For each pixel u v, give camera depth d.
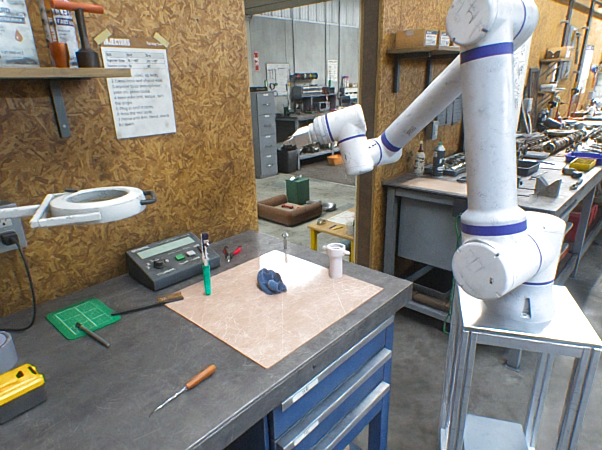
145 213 1.363
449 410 1.637
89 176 1.209
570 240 3.317
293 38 7.253
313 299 1.156
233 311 1.107
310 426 0.991
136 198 0.759
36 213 0.702
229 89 1.503
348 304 1.126
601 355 2.300
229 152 1.563
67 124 1.128
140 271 1.254
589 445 1.753
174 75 1.335
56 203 0.729
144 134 1.300
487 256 1.035
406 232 2.492
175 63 1.329
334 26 7.983
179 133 1.392
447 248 2.338
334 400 1.062
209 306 1.135
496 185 1.015
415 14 2.310
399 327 2.594
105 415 0.778
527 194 2.114
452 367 1.577
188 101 1.392
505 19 0.942
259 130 6.327
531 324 1.189
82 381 0.868
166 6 1.269
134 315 1.108
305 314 1.084
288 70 7.319
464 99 1.026
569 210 2.134
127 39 1.203
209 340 0.992
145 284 1.254
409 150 2.598
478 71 0.975
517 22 0.976
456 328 1.518
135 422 0.760
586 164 2.550
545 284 1.182
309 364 0.924
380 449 1.439
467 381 1.246
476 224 1.045
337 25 8.038
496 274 1.027
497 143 0.994
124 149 1.267
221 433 0.757
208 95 1.443
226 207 1.609
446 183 2.363
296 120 6.831
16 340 1.015
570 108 5.668
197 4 1.342
